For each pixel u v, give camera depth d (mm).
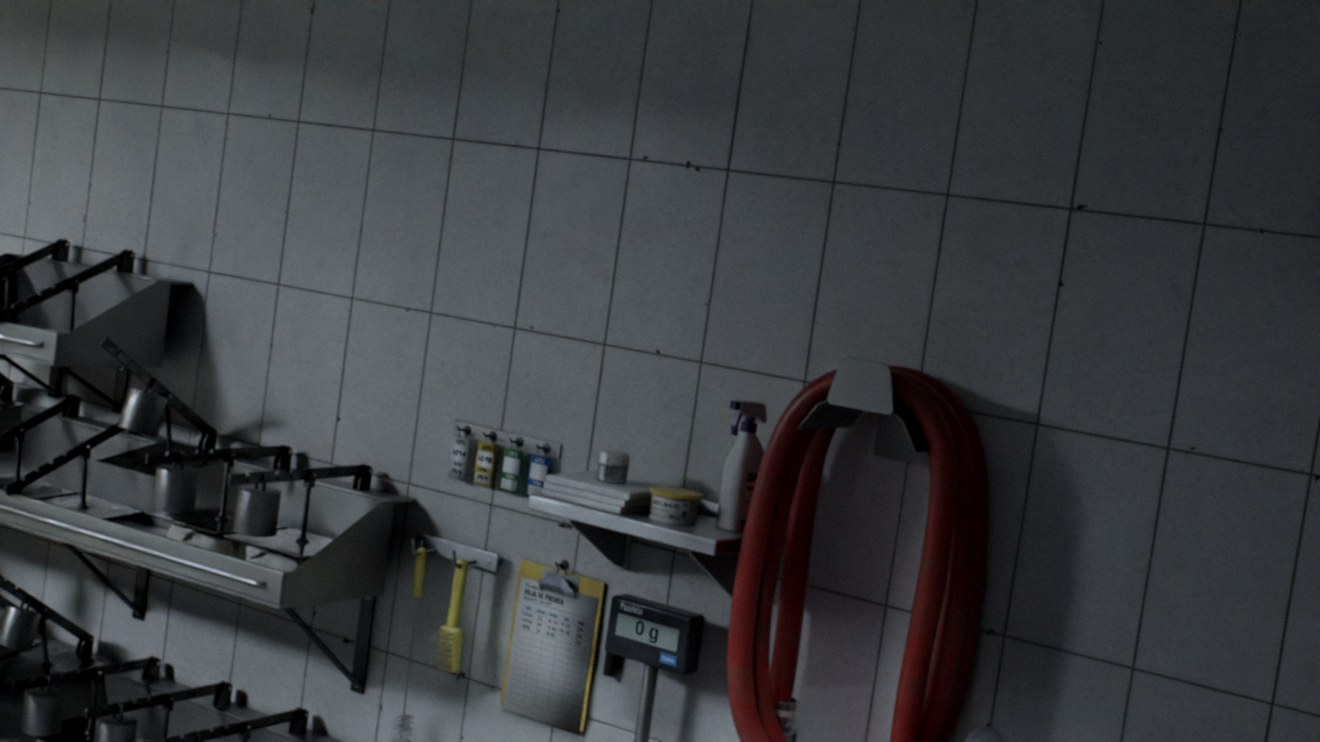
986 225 3357
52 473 4705
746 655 3404
